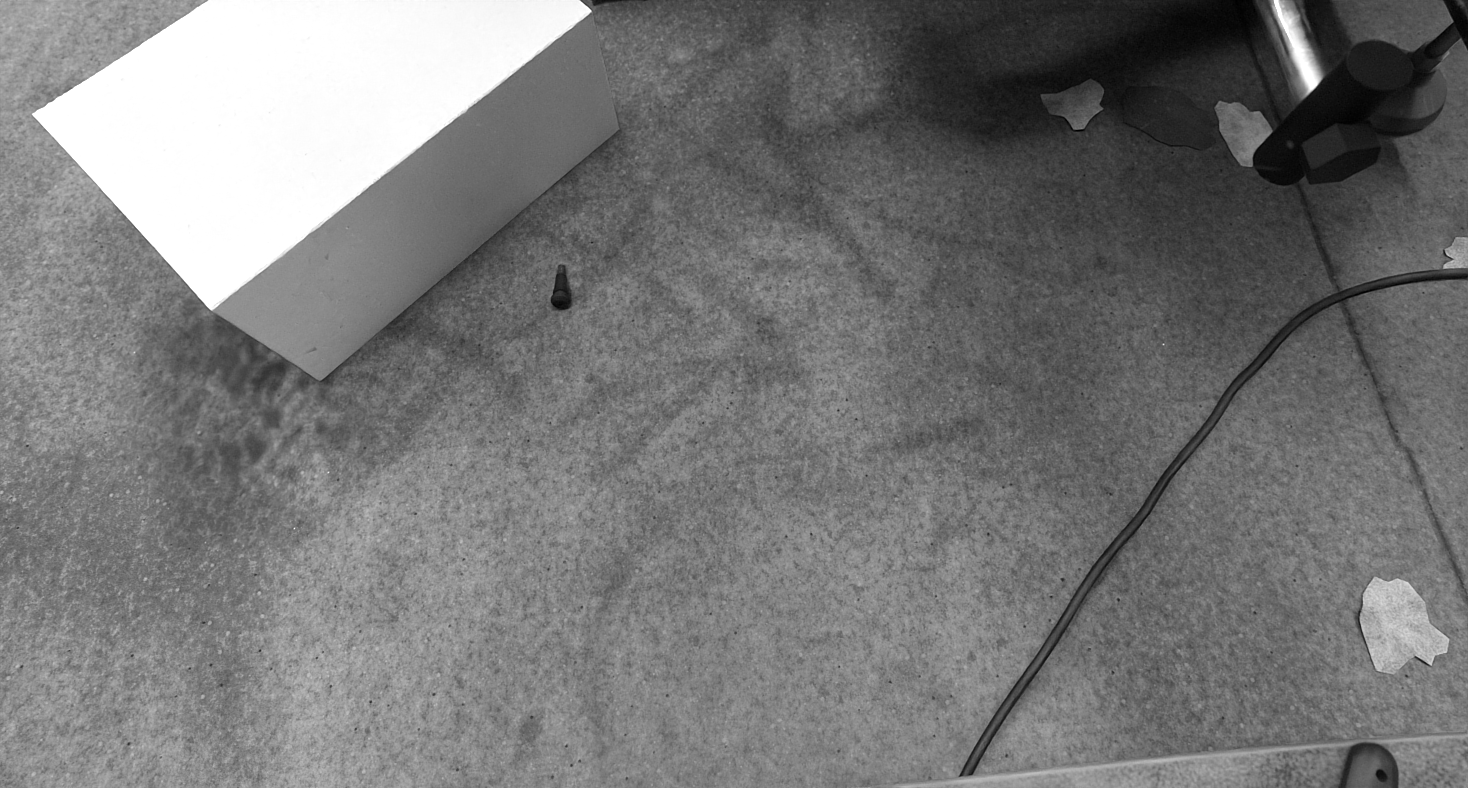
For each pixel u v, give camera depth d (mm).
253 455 757
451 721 675
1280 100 863
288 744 672
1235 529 713
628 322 794
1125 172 838
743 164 851
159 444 763
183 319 806
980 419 752
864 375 769
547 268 816
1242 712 663
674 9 924
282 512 738
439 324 798
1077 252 808
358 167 659
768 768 657
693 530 724
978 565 708
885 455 743
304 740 673
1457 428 739
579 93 775
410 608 707
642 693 679
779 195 838
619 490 738
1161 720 662
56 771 671
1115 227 816
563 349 786
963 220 823
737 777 656
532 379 776
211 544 730
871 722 667
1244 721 661
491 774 661
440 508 736
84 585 721
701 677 682
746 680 681
